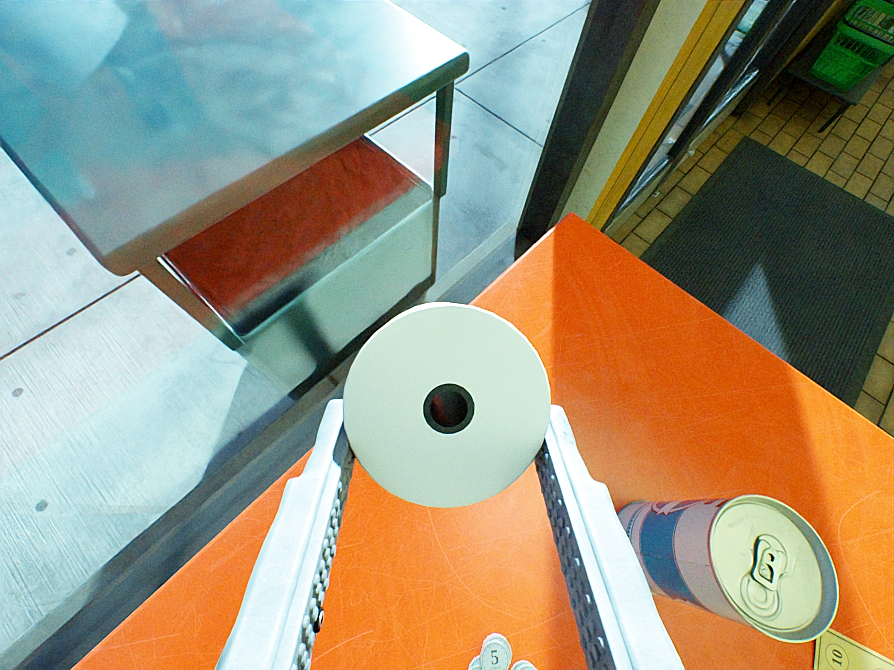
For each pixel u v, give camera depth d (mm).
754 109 2106
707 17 432
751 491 338
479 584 294
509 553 304
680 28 423
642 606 86
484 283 712
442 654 274
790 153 1970
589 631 89
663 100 535
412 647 275
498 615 286
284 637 77
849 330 1524
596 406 361
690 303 418
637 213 1717
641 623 83
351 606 282
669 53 444
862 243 1729
